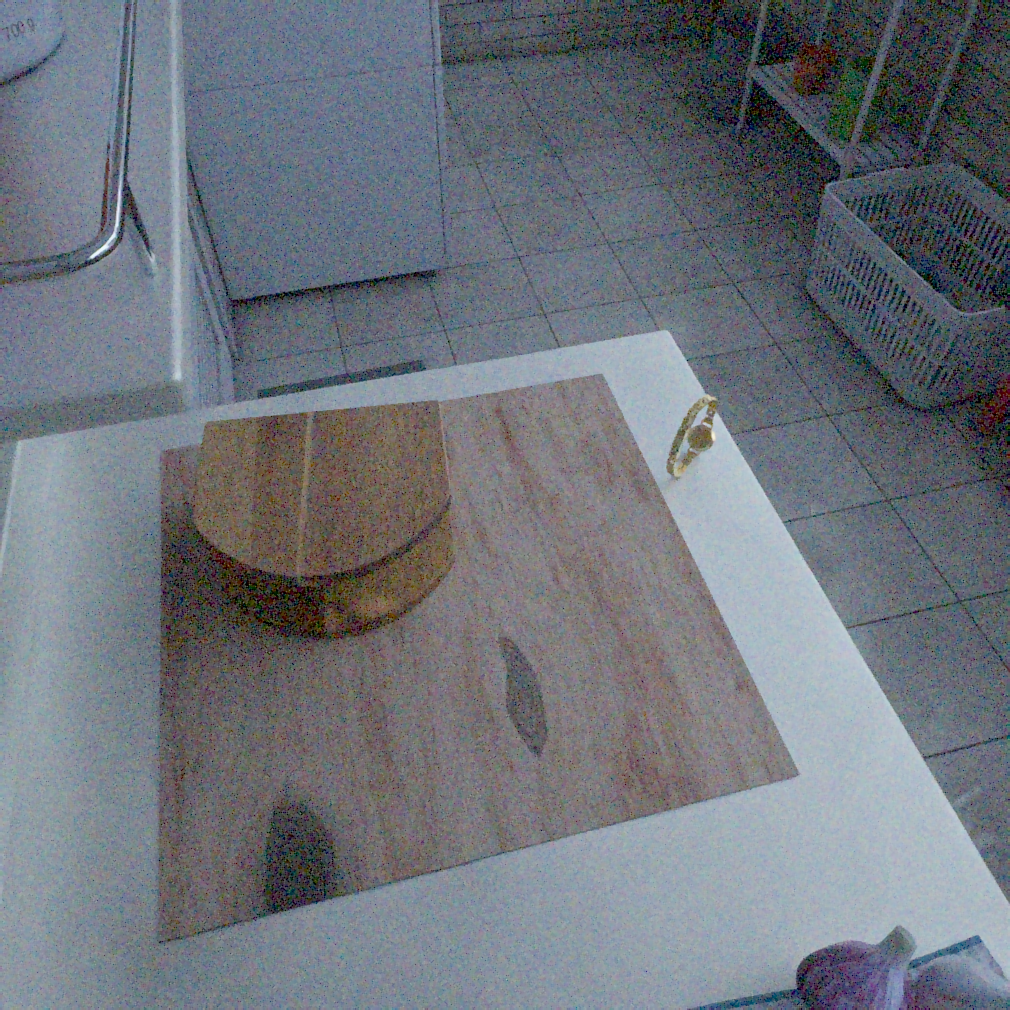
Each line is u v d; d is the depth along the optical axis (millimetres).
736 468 618
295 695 503
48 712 498
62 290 248
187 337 245
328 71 1772
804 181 2510
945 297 2143
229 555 486
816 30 2555
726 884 435
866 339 1975
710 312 2117
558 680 508
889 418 1874
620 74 2973
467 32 2968
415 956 414
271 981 408
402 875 437
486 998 403
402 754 479
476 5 2910
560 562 564
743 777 469
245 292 2106
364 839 449
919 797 463
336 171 1935
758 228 2354
